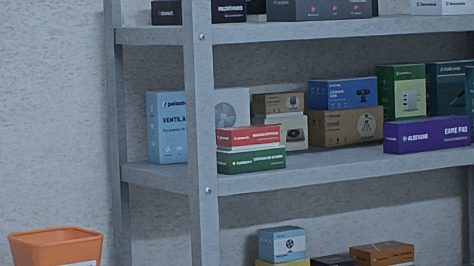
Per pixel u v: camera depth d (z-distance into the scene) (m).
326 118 2.555
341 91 2.573
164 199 2.545
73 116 2.434
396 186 2.835
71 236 2.356
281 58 2.660
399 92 2.651
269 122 2.503
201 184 2.156
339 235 2.766
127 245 2.463
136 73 2.495
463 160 2.449
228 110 2.453
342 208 2.765
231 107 2.455
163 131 2.392
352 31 2.296
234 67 2.605
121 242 2.422
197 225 2.169
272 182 2.232
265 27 2.204
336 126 2.570
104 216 2.481
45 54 2.396
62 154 2.428
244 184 2.204
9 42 2.358
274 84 2.656
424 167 2.401
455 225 2.930
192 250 2.191
